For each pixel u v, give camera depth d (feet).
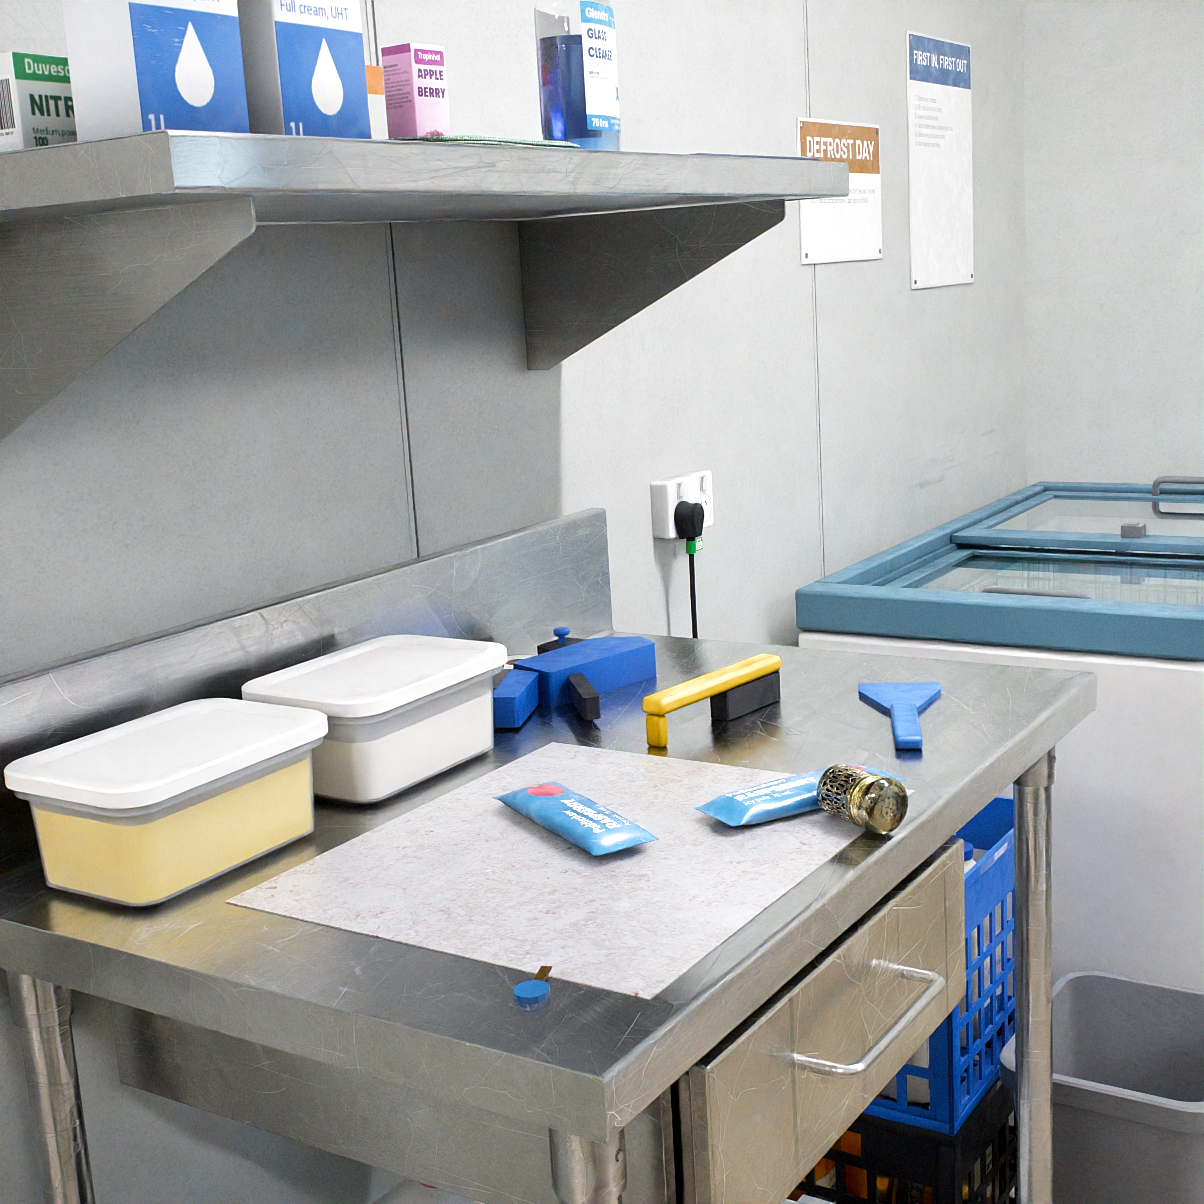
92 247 3.562
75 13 3.191
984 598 7.136
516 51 5.789
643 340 6.635
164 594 4.562
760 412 7.544
